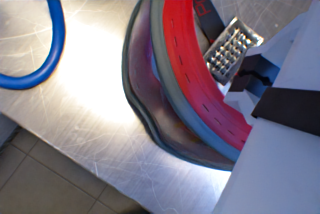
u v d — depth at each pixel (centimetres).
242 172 9.6
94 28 24.6
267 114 9.6
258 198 8.5
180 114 18.6
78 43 24.3
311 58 9.3
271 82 14.3
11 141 103.9
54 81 23.8
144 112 22.7
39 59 23.6
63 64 24.0
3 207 103.0
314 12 10.3
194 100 18.5
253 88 14.0
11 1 23.4
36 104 23.5
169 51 18.5
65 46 24.1
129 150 24.9
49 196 106.2
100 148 24.4
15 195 103.9
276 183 8.2
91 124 24.3
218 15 25.0
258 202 8.4
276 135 9.1
